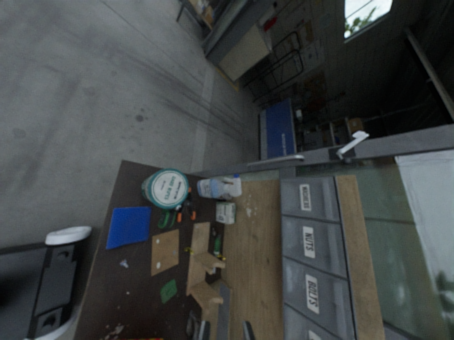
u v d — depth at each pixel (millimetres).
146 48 1337
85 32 970
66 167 821
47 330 552
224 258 616
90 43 987
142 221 427
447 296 285
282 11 2514
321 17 2532
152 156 1256
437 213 322
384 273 364
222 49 1950
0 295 518
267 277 485
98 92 995
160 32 1490
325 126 3509
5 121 666
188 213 569
